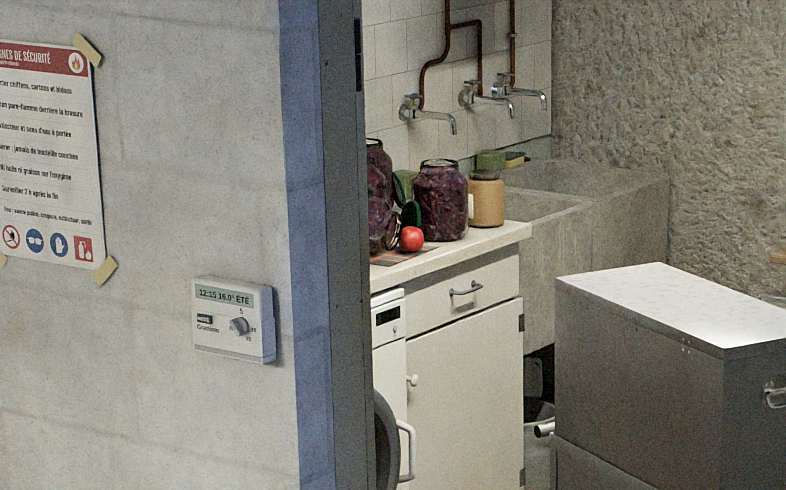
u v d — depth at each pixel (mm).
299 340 2756
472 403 5553
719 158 6498
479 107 6390
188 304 2822
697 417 3943
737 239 6548
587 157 6746
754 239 6520
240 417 2834
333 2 2685
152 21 2708
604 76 6630
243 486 2868
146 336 2881
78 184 2853
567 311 4278
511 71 6481
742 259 6560
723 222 6560
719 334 3915
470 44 6287
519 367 5724
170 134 2747
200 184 2747
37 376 3013
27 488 3092
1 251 2969
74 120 2823
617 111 6641
